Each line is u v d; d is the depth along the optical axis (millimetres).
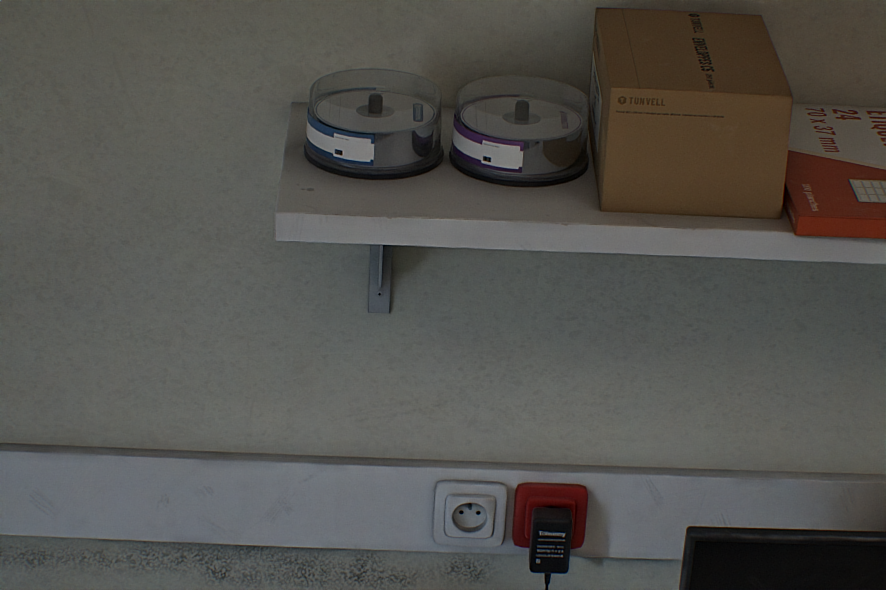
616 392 2587
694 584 2467
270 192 2485
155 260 2518
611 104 2158
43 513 2626
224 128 2454
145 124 2451
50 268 2521
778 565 2455
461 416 2599
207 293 2534
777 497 2621
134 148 2463
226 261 2519
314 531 2637
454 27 2408
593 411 2597
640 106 2158
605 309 2544
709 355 2569
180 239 2507
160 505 2622
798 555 2449
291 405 2593
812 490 2618
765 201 2197
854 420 2604
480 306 2542
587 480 2610
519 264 2521
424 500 2620
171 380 2579
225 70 2427
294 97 2440
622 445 2616
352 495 2617
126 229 2502
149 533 2638
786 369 2576
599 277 2528
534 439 2612
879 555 2450
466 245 2183
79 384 2581
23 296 2535
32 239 2506
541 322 2551
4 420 2600
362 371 2575
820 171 2264
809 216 2164
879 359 2572
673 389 2586
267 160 2469
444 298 2538
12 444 2608
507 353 2567
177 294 2535
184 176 2477
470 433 2608
